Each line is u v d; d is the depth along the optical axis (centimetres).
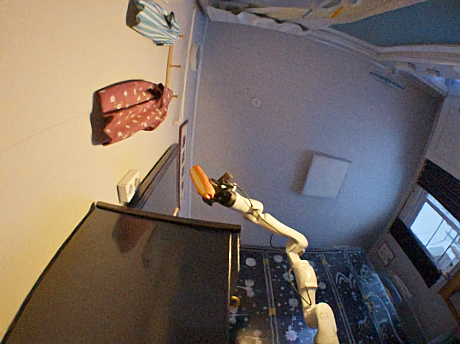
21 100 19.4
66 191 36.1
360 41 127.1
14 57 14.9
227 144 210.0
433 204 189.2
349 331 129.6
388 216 263.3
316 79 178.1
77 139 38.4
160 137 105.3
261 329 135.1
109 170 56.6
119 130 50.7
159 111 78.9
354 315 145.2
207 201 79.5
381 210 256.5
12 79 16.1
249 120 198.4
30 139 23.4
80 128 38.9
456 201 142.7
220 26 155.8
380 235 281.9
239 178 228.4
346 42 137.5
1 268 15.0
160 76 86.6
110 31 39.2
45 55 21.7
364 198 244.6
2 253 16.0
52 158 30.4
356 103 187.3
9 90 16.2
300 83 180.6
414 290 176.9
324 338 50.5
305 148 212.0
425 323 133.8
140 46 58.9
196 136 205.6
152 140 93.5
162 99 72.2
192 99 175.2
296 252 96.6
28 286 20.6
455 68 70.0
